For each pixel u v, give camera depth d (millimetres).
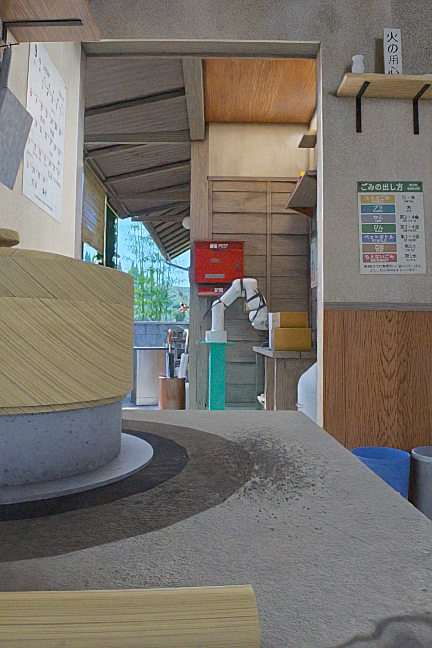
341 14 2028
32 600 165
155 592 173
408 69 2022
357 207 2005
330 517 318
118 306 431
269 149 3880
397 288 1996
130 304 462
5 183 1246
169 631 160
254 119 3829
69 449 393
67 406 387
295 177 3872
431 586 225
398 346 1991
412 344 1991
